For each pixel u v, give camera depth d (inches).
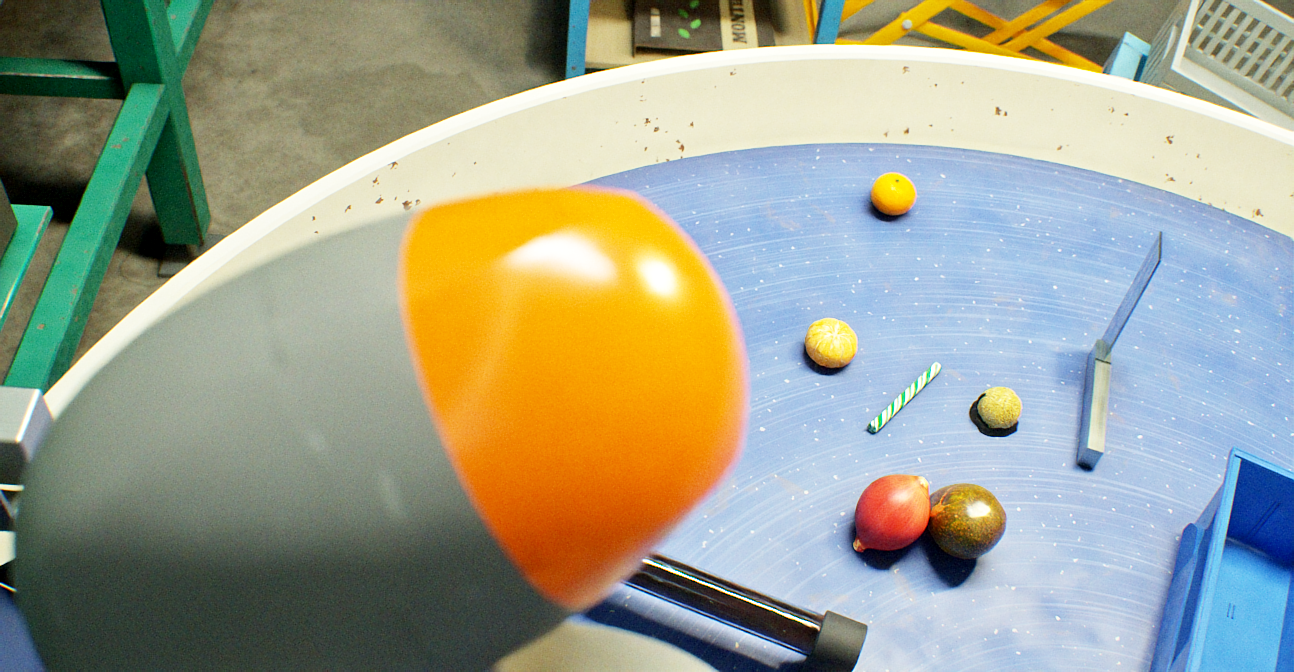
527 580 12.16
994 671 44.54
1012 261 59.57
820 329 53.01
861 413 52.17
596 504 12.18
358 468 11.49
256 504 11.42
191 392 11.82
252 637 11.69
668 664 17.05
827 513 48.56
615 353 12.25
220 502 11.43
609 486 12.20
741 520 47.92
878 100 63.37
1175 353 56.58
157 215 89.86
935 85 63.23
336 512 11.46
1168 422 53.65
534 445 11.82
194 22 86.29
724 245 58.10
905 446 51.23
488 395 11.73
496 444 11.71
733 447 13.66
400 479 11.53
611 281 12.52
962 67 62.74
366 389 11.62
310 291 12.29
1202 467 52.11
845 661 41.11
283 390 11.65
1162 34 77.23
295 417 11.55
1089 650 45.50
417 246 12.54
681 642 44.10
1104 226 62.13
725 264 57.26
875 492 46.46
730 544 47.13
